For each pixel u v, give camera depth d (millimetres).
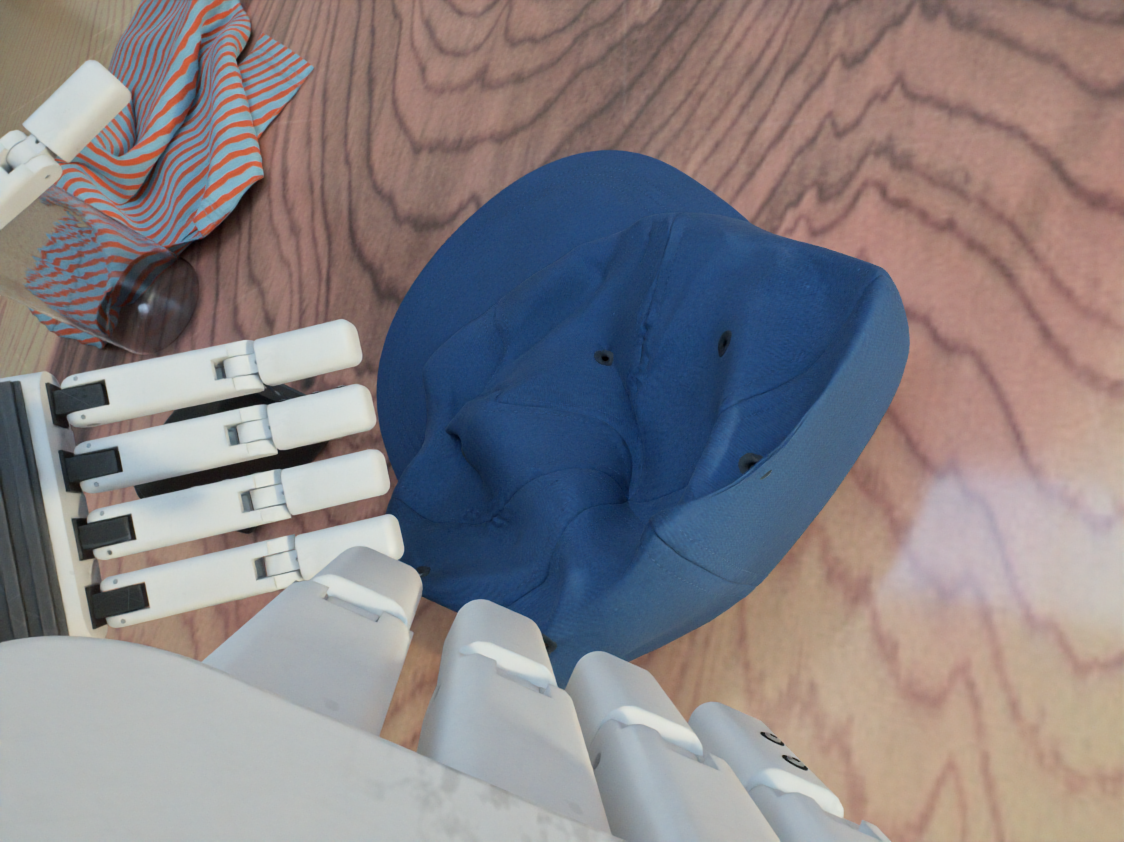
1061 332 269
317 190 516
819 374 243
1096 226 275
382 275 455
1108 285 267
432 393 351
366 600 101
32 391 235
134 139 646
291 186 532
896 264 306
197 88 639
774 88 362
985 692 246
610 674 117
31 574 227
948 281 294
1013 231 288
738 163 358
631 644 242
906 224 310
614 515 257
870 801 252
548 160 419
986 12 323
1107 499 247
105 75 251
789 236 333
